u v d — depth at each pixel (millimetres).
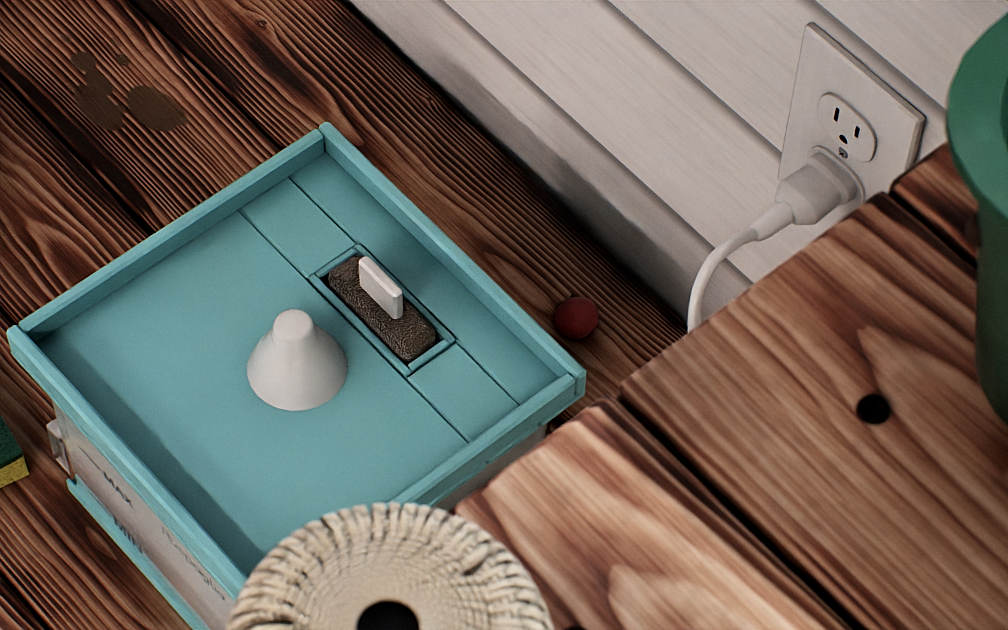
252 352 1243
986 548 657
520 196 1440
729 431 674
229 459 1216
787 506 662
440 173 1447
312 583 567
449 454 1220
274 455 1218
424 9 1447
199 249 1280
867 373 685
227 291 1267
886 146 1142
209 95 1472
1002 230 602
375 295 1250
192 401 1233
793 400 680
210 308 1261
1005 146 588
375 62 1489
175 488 1207
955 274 703
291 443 1221
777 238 1278
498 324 1260
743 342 689
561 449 670
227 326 1256
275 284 1270
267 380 1227
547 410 1226
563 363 1231
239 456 1217
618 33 1287
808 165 1181
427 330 1248
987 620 646
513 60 1396
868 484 667
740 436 673
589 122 1367
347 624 562
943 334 692
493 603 566
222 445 1220
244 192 1285
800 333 691
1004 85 598
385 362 1247
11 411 1356
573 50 1335
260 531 1195
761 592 649
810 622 645
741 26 1191
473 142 1459
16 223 1421
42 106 1465
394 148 1456
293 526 1197
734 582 650
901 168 1142
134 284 1268
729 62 1218
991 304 635
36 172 1440
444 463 1199
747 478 667
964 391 683
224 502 1203
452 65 1460
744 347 688
